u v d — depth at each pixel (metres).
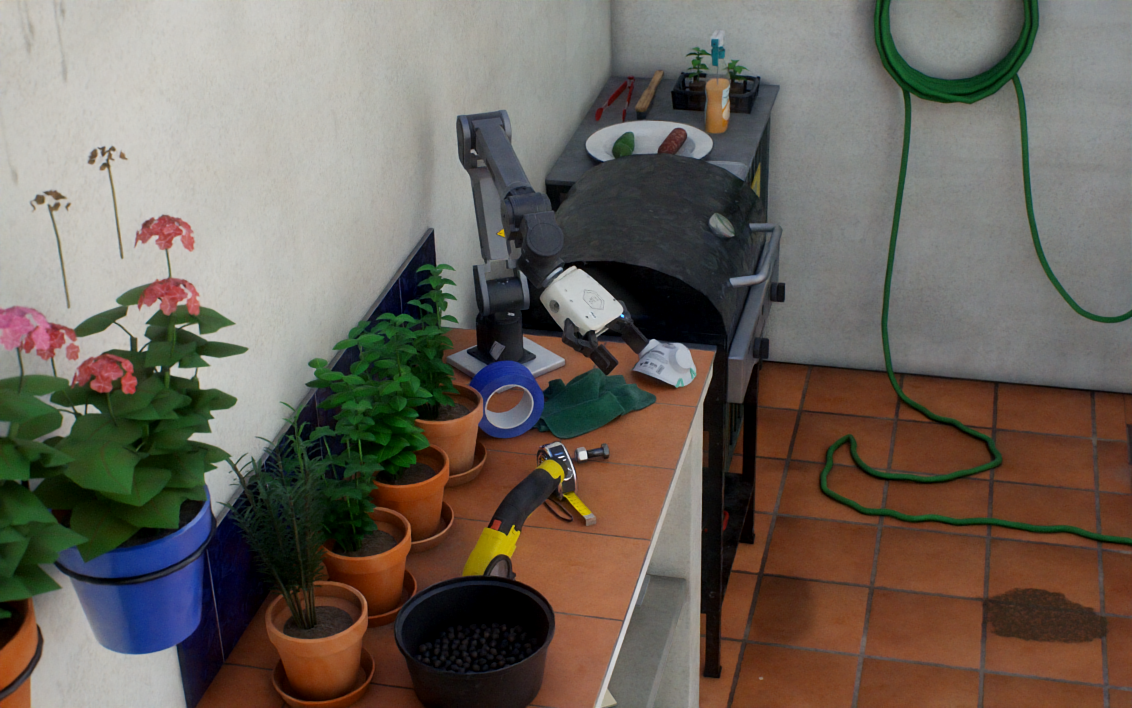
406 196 2.983
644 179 3.579
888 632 3.776
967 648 3.721
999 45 4.280
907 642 3.745
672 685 3.353
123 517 1.700
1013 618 3.808
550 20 3.855
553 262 2.678
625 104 4.345
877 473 4.307
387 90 2.837
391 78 2.851
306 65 2.488
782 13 4.368
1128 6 4.164
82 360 1.927
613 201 3.495
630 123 4.173
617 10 4.465
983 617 3.817
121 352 1.758
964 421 4.540
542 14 3.781
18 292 1.784
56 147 1.831
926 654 3.707
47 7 1.788
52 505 1.749
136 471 1.681
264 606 2.480
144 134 2.022
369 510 2.383
